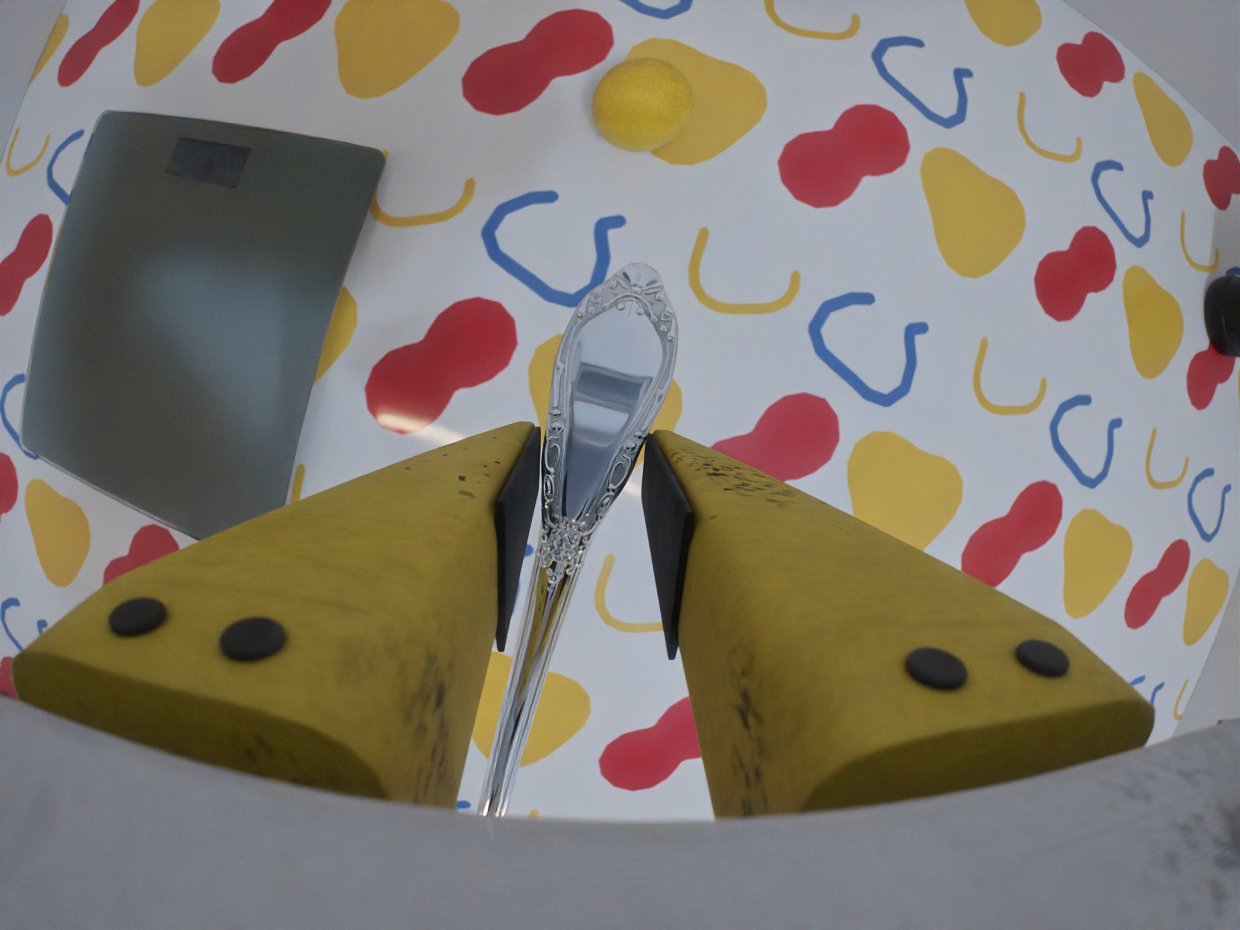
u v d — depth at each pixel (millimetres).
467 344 386
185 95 344
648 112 309
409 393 389
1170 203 386
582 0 352
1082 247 391
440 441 395
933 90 369
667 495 86
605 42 358
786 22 359
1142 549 433
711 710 54
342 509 58
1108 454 418
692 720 432
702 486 80
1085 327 401
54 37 315
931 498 415
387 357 385
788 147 375
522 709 105
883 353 398
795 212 382
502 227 376
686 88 311
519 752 104
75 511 388
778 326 393
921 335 397
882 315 394
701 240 382
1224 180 383
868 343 397
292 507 58
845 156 376
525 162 370
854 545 59
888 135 375
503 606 74
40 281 357
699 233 382
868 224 384
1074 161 380
